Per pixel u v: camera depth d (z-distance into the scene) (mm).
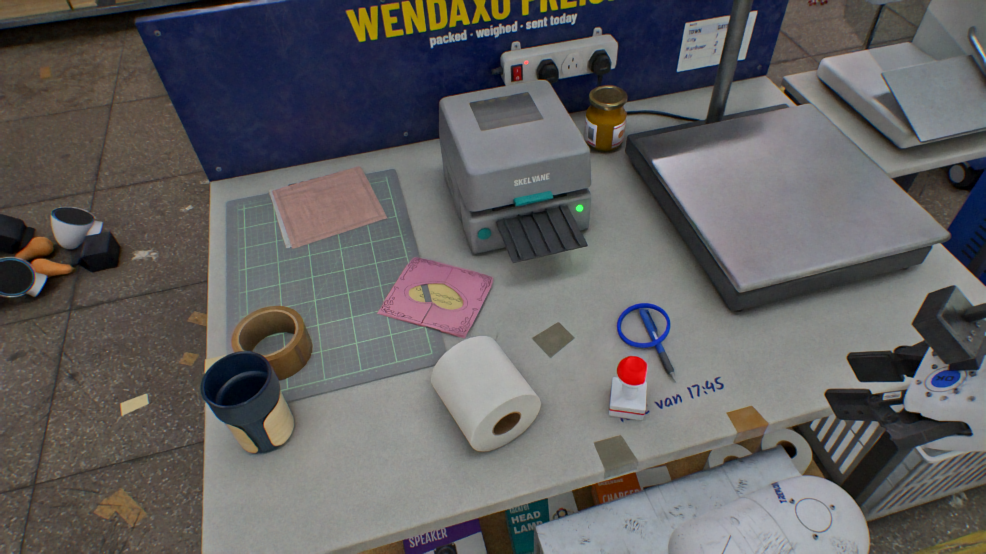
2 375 1906
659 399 872
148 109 2800
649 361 912
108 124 2733
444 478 806
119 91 2899
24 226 2275
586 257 1048
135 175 2504
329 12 1039
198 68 1045
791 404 862
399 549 1346
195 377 1883
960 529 1543
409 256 1056
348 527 769
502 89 1076
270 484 807
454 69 1171
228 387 807
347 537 761
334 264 1048
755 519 568
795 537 555
